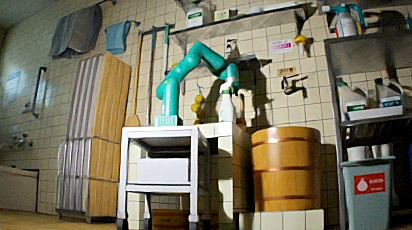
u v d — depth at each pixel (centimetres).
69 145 208.5
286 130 143.3
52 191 251.1
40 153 269.9
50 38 311.3
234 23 201.9
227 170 144.3
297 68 189.8
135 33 254.2
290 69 191.1
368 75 169.9
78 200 189.5
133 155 167.8
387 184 99.4
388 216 97.2
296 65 190.5
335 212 159.6
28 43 332.7
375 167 102.4
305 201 136.1
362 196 102.6
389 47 139.9
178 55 229.3
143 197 163.5
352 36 137.7
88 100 207.0
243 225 137.6
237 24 203.0
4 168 228.4
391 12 171.2
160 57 235.8
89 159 191.4
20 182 244.6
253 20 197.8
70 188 198.3
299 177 138.2
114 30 251.0
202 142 139.2
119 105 226.2
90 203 190.7
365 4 173.7
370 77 169.1
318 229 123.7
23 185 247.3
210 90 210.9
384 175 100.5
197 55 160.8
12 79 327.8
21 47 338.8
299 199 135.9
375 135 156.3
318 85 181.7
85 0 301.3
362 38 135.4
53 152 261.7
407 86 158.0
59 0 326.9
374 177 101.9
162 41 239.3
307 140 142.6
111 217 218.3
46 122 276.3
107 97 213.6
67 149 206.5
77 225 151.6
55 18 318.6
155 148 161.6
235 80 171.6
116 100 222.6
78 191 191.2
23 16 353.3
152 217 155.0
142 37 249.6
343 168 108.6
